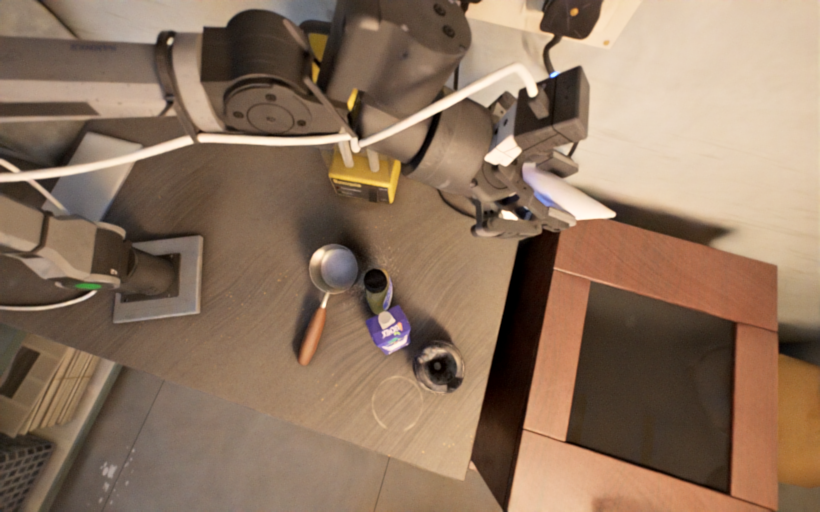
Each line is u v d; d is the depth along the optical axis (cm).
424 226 60.9
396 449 51.0
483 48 42.4
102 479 120.1
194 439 123.6
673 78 38.8
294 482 119.8
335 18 19.0
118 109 19.7
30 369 106.6
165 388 128.4
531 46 40.3
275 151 65.2
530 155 32.6
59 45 18.8
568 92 20.8
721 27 32.8
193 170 64.1
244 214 61.6
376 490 119.1
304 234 60.5
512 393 54.1
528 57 41.7
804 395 70.0
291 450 122.6
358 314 56.6
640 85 40.8
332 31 19.6
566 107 20.6
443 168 25.4
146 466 121.2
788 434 68.7
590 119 47.7
